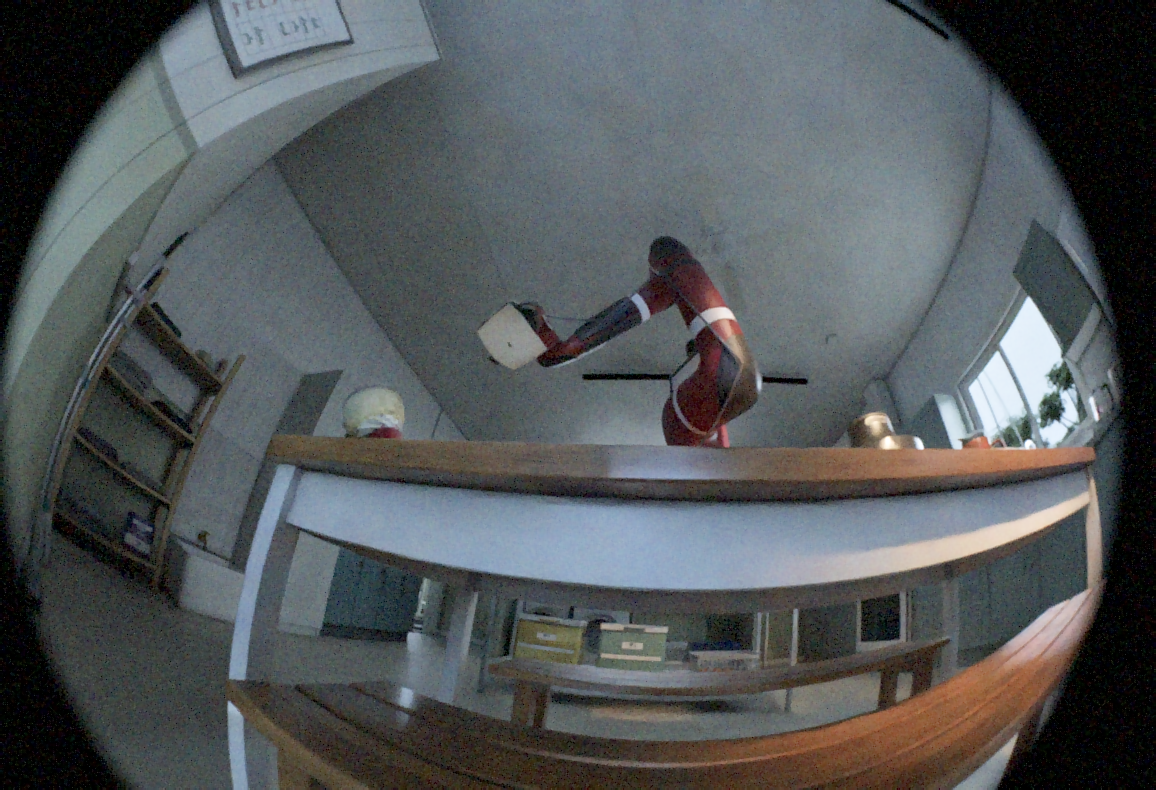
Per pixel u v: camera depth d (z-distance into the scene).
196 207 0.626
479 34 0.985
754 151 1.424
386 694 0.311
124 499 0.817
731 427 4.039
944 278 1.502
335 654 1.620
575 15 0.876
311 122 0.824
